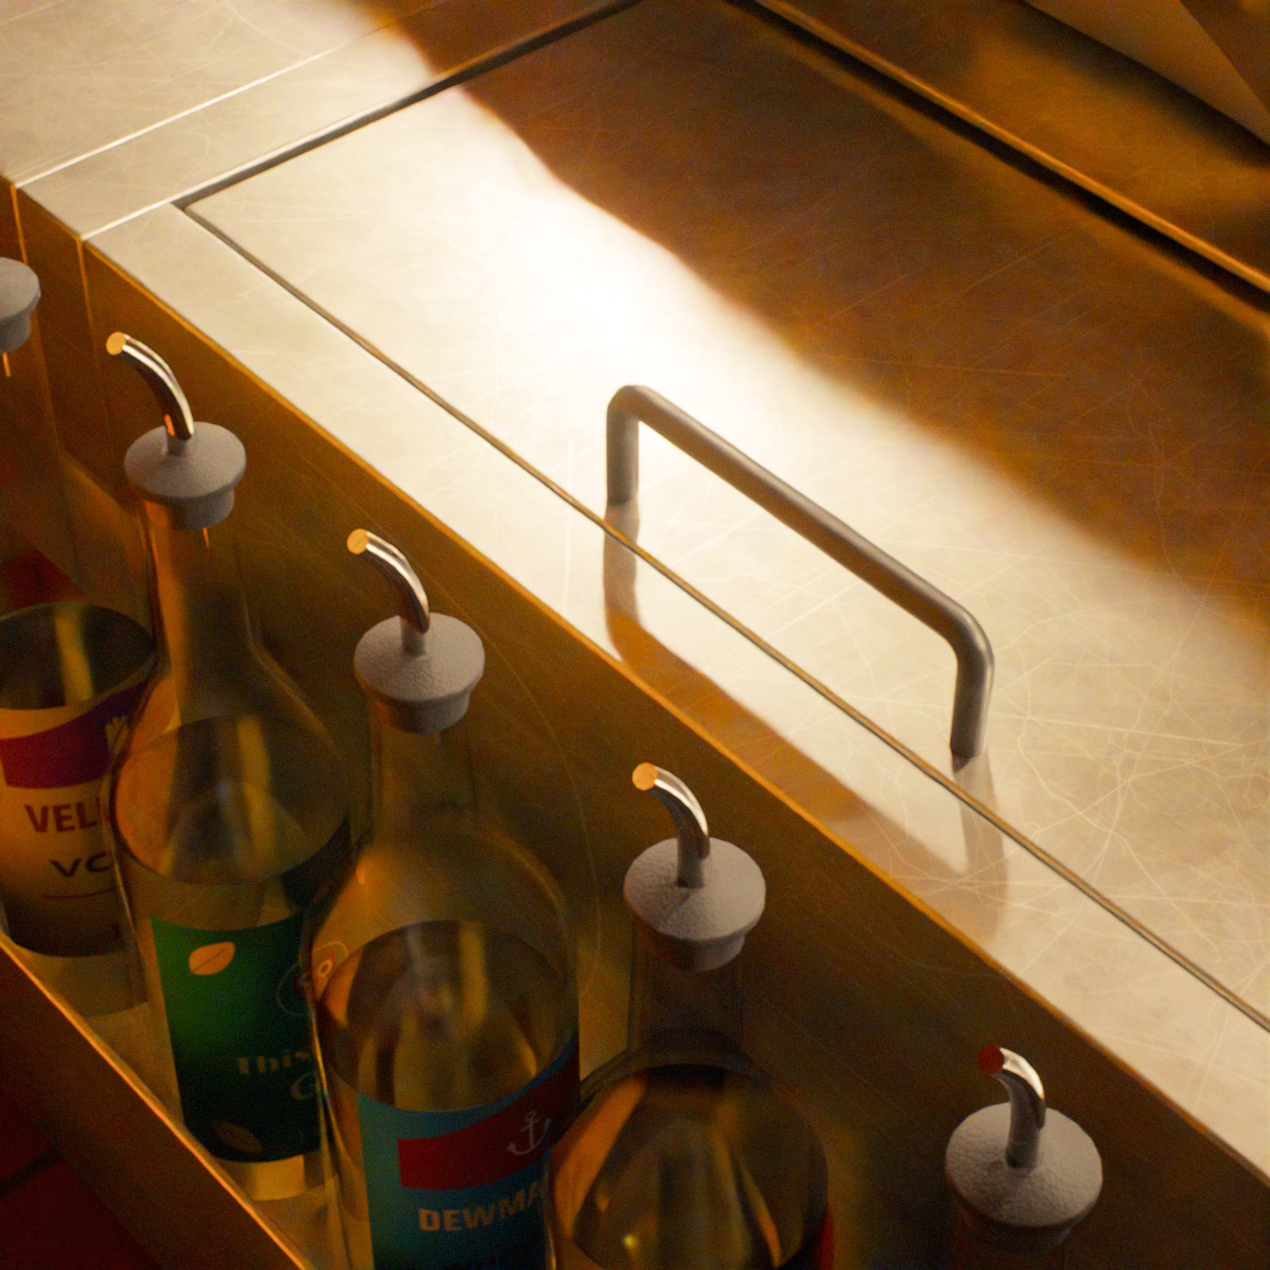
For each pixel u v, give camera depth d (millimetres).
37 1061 981
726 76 1015
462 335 904
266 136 982
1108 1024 695
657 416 807
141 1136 926
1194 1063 686
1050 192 961
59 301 973
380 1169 837
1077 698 782
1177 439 865
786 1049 812
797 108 1000
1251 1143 669
